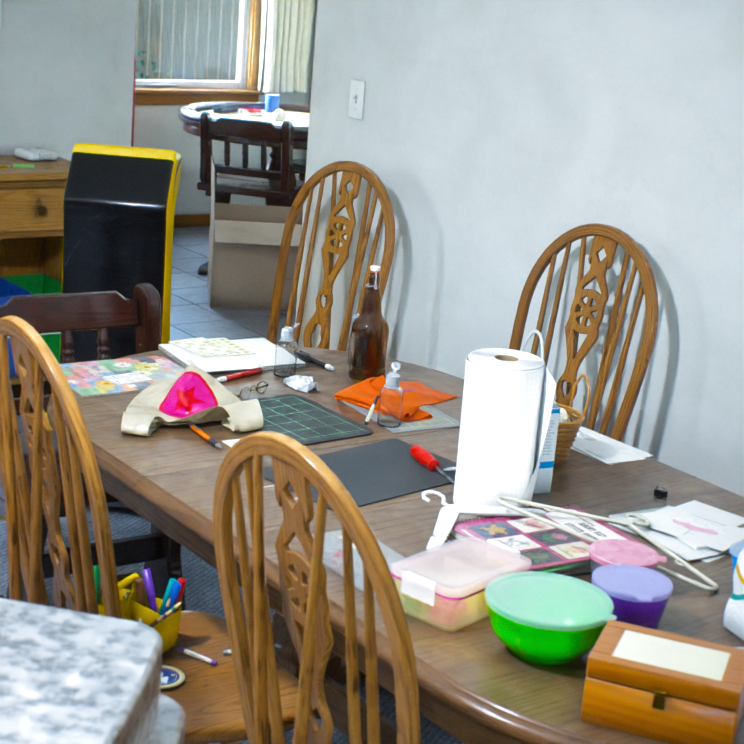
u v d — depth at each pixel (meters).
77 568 2.444
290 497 1.970
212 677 2.741
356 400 3.326
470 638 2.262
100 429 3.052
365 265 4.648
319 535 1.899
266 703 2.083
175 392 3.210
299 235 7.119
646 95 3.665
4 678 1.579
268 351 3.681
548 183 3.967
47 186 5.436
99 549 2.334
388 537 2.622
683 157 3.591
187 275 7.905
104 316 3.881
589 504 2.861
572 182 3.896
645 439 3.779
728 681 1.980
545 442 2.869
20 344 2.395
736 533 2.739
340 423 3.204
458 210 4.270
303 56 9.192
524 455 2.741
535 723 2.036
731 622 2.350
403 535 2.636
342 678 3.556
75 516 2.412
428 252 4.396
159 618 2.722
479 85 4.146
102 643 1.673
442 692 2.121
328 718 2.057
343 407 3.327
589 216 3.859
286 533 1.995
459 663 2.180
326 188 4.773
